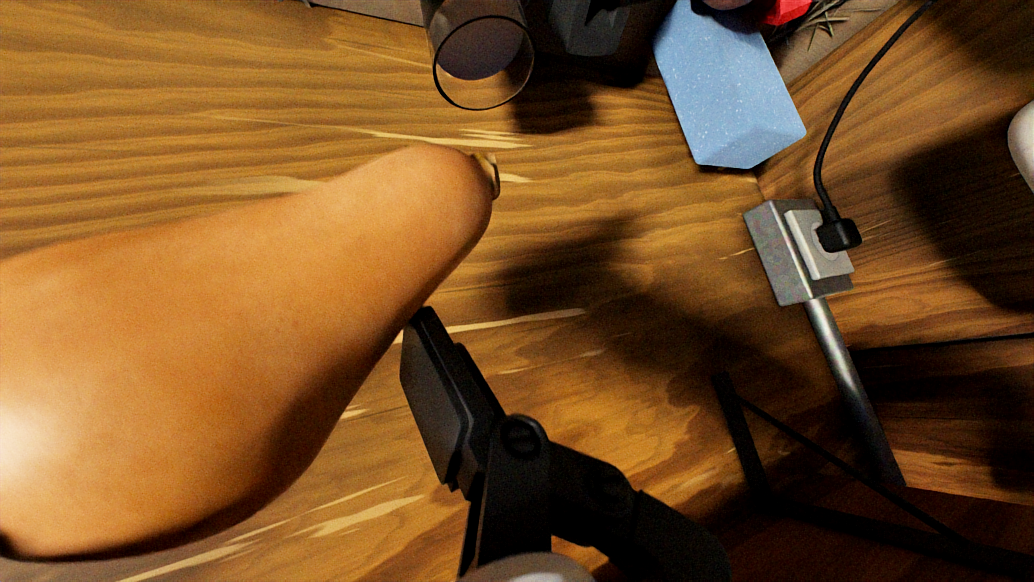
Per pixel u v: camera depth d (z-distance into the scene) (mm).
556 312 284
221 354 57
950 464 421
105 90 205
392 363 224
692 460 295
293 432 67
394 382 222
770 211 397
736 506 299
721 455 308
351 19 287
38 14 203
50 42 202
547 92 354
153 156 205
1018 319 366
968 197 384
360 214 73
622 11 284
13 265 55
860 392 379
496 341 256
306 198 74
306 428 70
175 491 54
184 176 209
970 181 382
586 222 324
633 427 281
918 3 399
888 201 440
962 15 373
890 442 467
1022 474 375
